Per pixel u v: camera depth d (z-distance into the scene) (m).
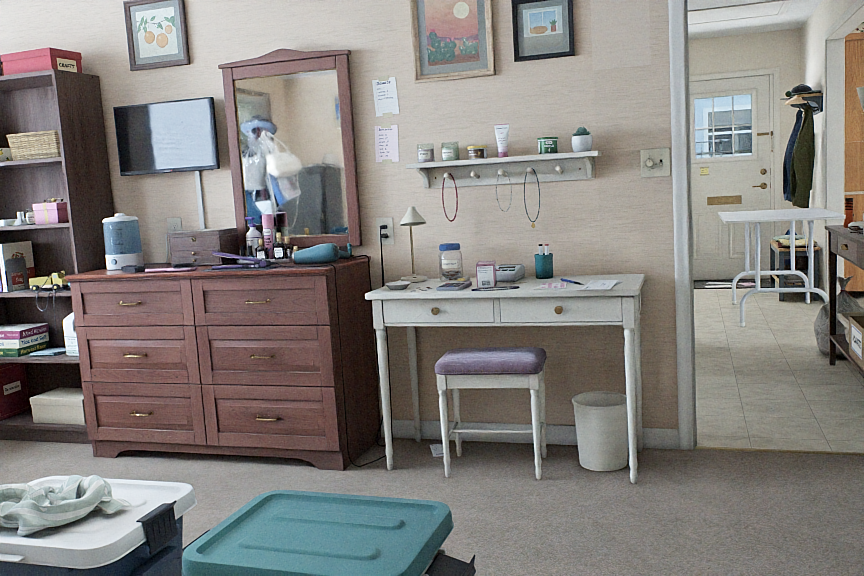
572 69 3.293
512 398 3.564
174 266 3.494
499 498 2.961
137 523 1.933
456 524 2.758
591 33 3.252
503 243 3.480
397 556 1.704
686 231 3.236
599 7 3.229
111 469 3.547
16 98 4.118
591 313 2.973
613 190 3.310
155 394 3.557
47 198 4.145
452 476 3.211
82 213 3.828
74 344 3.945
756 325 5.844
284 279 3.285
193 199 3.916
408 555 1.679
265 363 3.367
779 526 2.593
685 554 2.444
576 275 3.372
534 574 2.378
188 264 3.481
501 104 3.401
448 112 3.474
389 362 3.720
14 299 4.301
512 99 3.384
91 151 3.894
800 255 6.711
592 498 2.909
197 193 3.889
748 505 2.767
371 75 3.556
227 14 3.726
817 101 6.510
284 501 2.045
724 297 7.176
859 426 3.511
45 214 3.905
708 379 4.440
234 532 1.876
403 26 3.482
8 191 4.215
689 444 3.349
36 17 4.046
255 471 3.409
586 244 3.373
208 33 3.769
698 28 7.366
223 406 3.459
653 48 3.189
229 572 1.686
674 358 3.328
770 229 8.009
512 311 3.063
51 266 4.197
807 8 6.721
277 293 3.314
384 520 1.877
